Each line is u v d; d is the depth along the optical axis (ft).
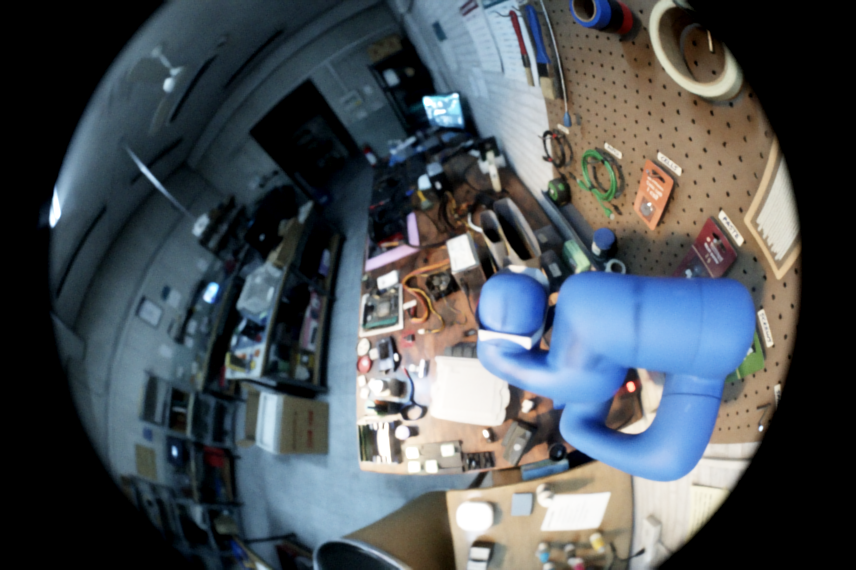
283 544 2.288
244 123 7.865
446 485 3.435
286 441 3.852
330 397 5.875
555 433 1.360
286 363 6.464
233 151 8.876
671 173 0.514
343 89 7.985
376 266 3.371
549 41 0.751
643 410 1.076
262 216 5.954
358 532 1.561
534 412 1.548
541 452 1.314
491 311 0.717
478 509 1.431
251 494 4.273
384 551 1.150
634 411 1.070
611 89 0.605
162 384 4.475
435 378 1.985
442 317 2.471
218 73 3.620
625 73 0.452
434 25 2.534
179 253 7.385
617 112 0.670
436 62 4.309
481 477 2.367
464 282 2.264
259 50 4.435
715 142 0.197
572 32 0.535
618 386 0.407
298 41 5.309
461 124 4.220
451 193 3.602
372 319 2.817
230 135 8.058
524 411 1.540
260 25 2.786
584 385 0.438
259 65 5.578
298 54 5.975
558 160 1.631
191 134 5.895
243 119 7.665
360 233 9.977
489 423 1.576
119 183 2.092
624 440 0.423
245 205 11.992
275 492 4.239
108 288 2.726
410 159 5.052
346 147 18.170
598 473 1.209
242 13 1.598
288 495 4.104
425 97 4.529
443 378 1.953
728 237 0.275
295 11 3.243
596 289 0.474
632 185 0.841
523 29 0.916
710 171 0.282
